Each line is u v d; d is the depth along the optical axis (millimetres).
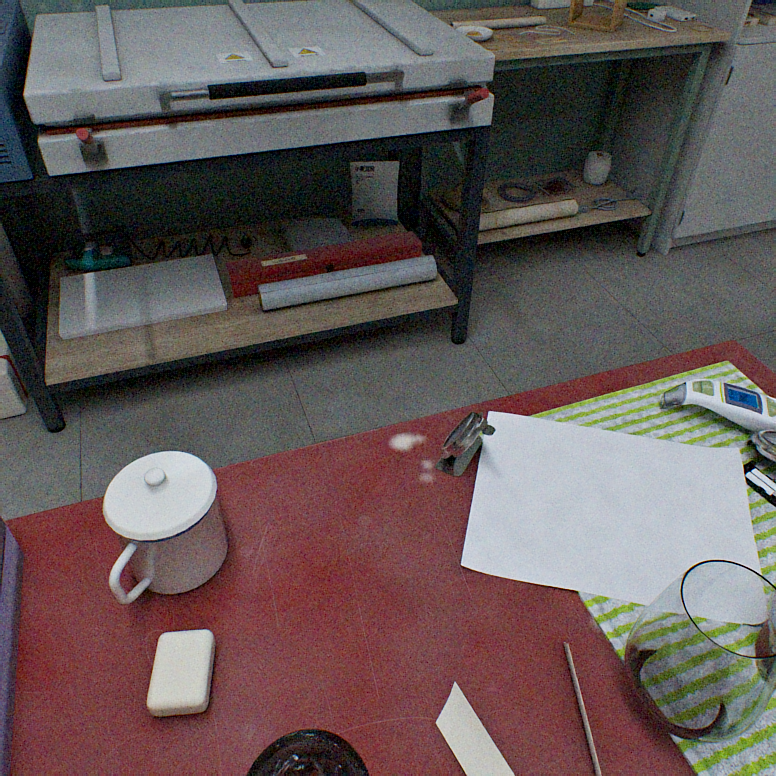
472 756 497
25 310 2187
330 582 607
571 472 710
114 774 484
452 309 2063
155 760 492
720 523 665
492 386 2011
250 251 2204
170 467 574
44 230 2169
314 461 717
